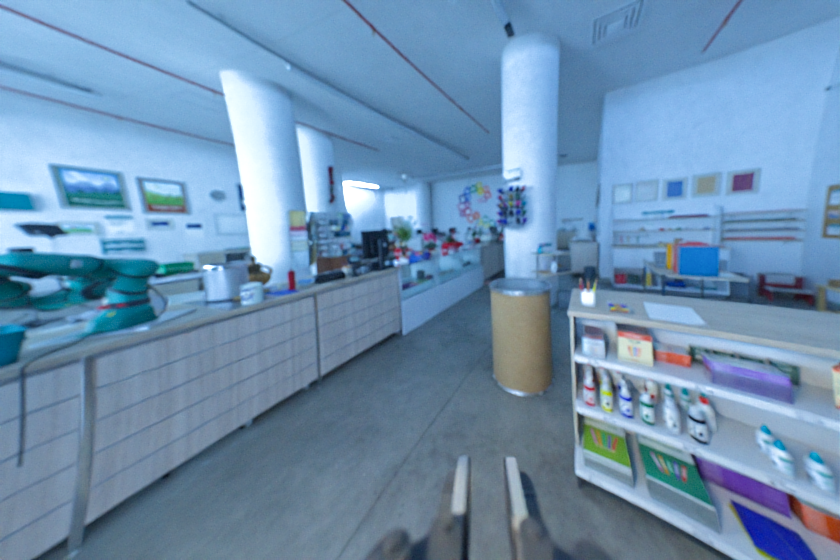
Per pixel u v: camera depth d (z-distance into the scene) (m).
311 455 1.802
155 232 7.611
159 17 3.826
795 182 4.765
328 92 5.236
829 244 4.373
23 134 6.515
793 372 1.371
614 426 1.654
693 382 1.337
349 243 6.166
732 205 5.047
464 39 3.868
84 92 5.646
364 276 2.879
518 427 1.899
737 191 5.003
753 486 1.424
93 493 1.574
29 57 5.074
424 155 9.782
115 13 3.882
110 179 7.143
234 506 1.594
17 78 5.769
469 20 3.552
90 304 6.393
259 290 2.039
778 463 1.259
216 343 1.848
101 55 4.748
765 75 4.826
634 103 5.520
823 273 4.465
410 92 5.229
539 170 3.954
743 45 4.780
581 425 1.766
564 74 4.880
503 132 4.268
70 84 5.579
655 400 1.574
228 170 8.800
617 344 1.533
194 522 1.566
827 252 4.401
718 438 1.390
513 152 4.062
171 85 5.361
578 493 1.500
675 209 5.355
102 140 7.116
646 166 5.503
